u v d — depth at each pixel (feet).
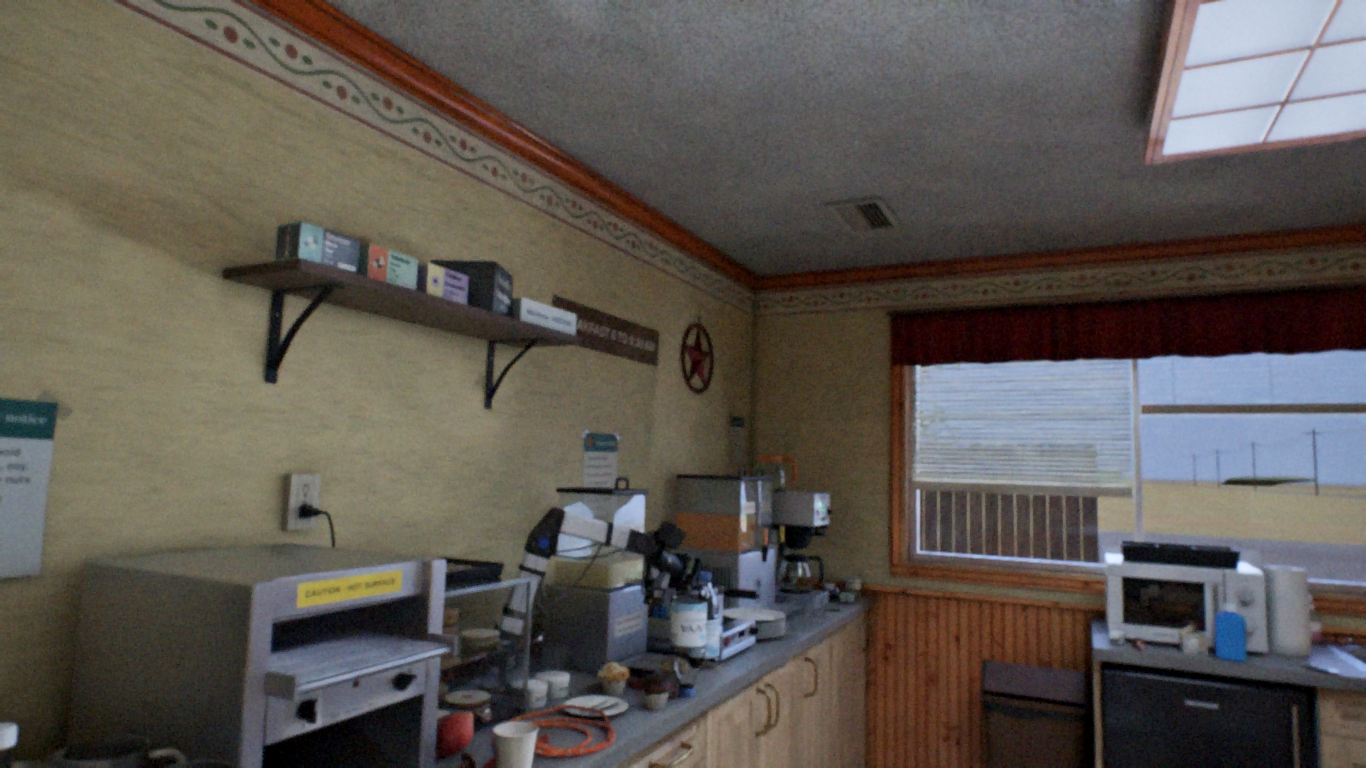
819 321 12.630
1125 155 7.749
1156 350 10.305
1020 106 6.786
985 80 6.356
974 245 10.934
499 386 7.338
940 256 11.536
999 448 11.338
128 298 4.481
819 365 12.555
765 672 7.684
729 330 12.213
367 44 5.926
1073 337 10.831
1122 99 6.608
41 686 4.073
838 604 11.032
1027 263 11.287
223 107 5.004
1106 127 7.144
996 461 11.364
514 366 7.539
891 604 11.689
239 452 5.056
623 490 7.324
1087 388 10.938
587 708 5.836
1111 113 6.867
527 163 7.775
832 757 10.112
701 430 11.241
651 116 7.187
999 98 6.653
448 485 6.722
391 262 5.315
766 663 7.713
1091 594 10.551
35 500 4.060
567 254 8.360
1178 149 6.802
